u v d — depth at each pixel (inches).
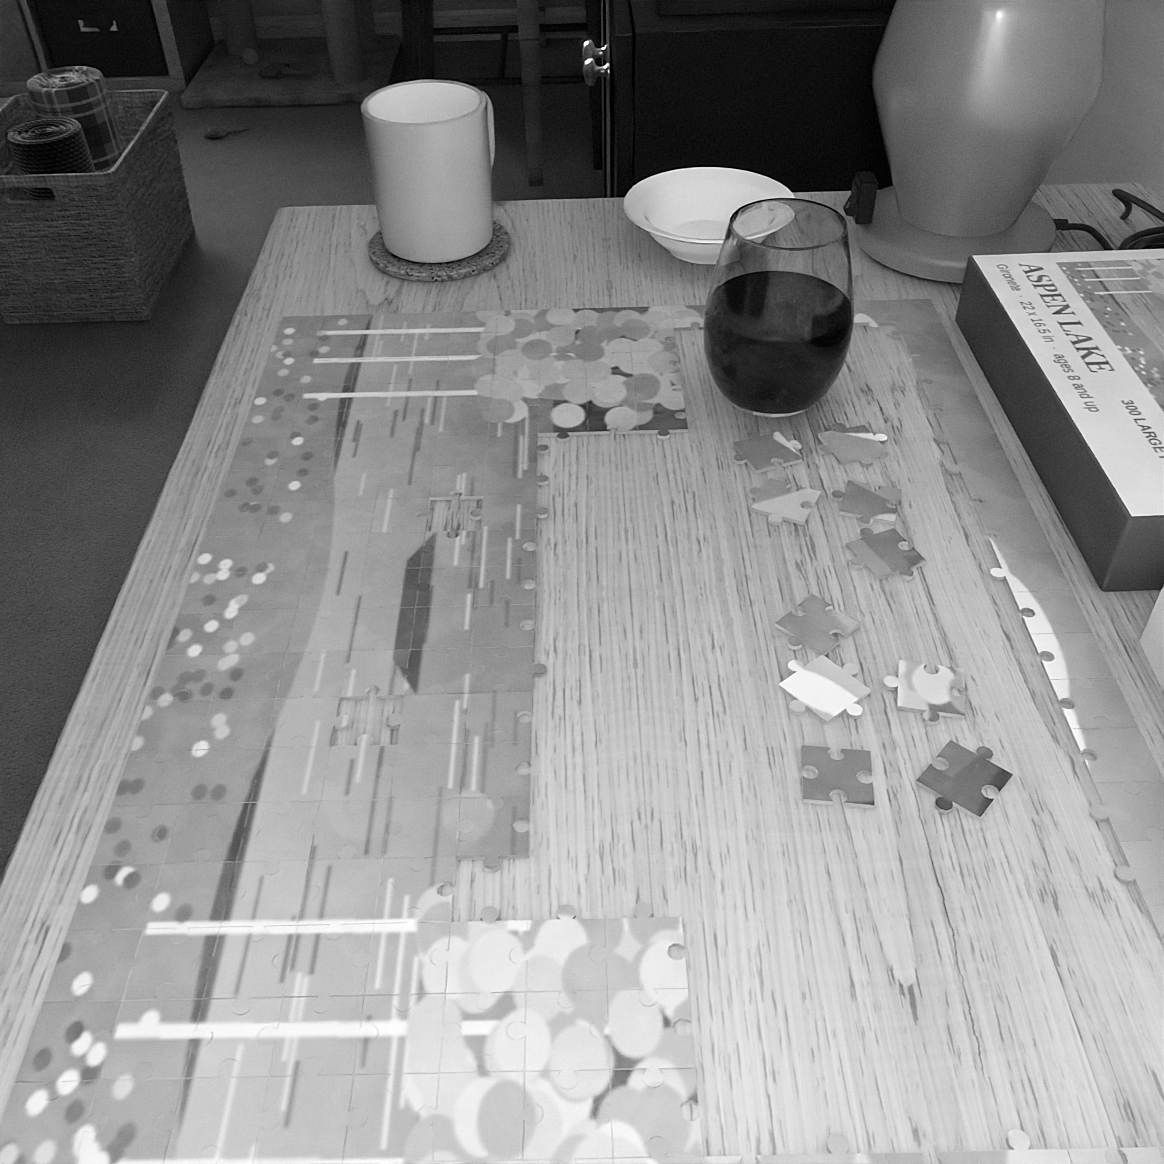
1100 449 21.86
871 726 19.25
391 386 27.18
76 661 61.96
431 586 21.98
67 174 80.59
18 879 17.46
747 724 19.35
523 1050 15.20
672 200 32.88
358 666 20.46
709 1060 15.13
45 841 17.96
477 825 17.87
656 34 48.71
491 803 18.18
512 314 29.55
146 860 17.55
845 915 16.65
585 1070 14.98
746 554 22.55
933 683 19.81
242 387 27.47
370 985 15.94
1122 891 16.82
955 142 27.99
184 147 114.47
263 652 20.78
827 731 19.19
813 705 19.51
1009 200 29.44
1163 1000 15.58
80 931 16.68
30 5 120.82
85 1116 14.71
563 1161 14.15
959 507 23.45
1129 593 21.46
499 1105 14.68
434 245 30.84
